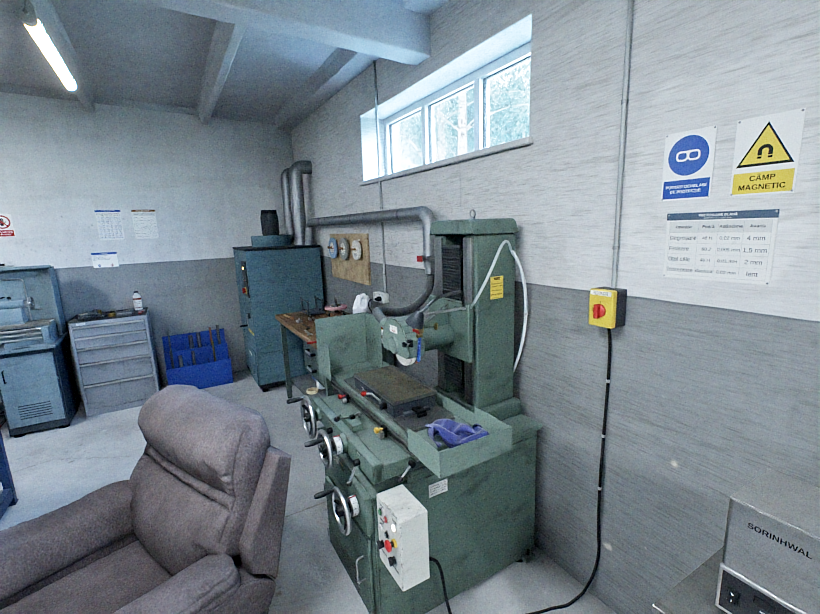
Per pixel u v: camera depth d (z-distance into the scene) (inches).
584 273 66.49
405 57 94.66
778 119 43.57
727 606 34.92
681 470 57.16
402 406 65.97
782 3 42.22
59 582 58.18
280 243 176.09
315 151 168.36
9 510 102.08
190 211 178.10
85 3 93.73
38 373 138.93
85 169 158.52
